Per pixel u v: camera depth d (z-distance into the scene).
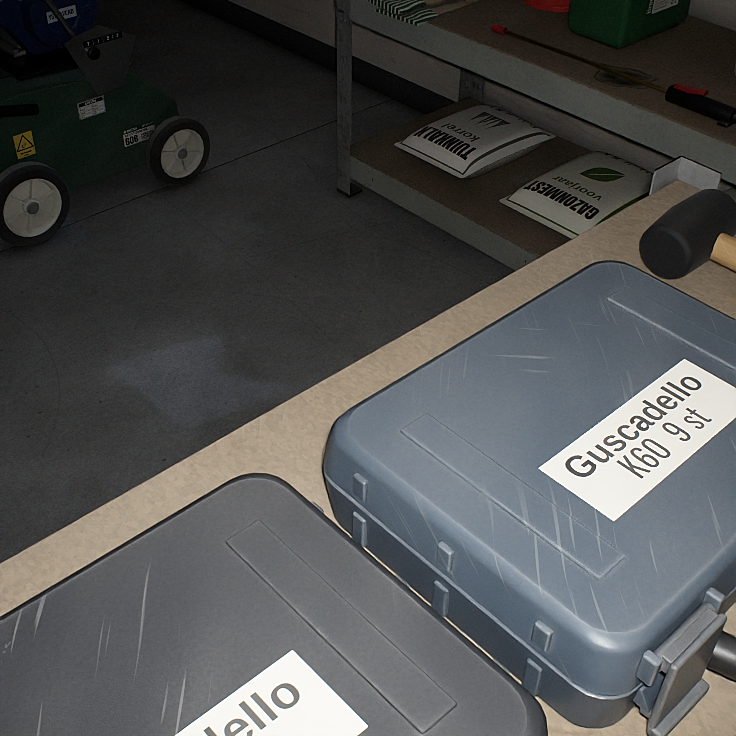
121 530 0.583
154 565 0.470
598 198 2.075
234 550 0.476
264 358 1.965
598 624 0.447
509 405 0.563
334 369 1.942
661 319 0.625
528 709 0.414
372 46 2.878
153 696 0.416
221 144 2.673
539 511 0.498
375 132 2.741
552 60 1.850
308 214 2.395
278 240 2.302
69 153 2.287
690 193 0.906
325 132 2.737
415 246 2.290
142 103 2.358
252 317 2.070
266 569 0.467
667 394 0.571
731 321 0.628
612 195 2.086
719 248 0.776
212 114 2.817
